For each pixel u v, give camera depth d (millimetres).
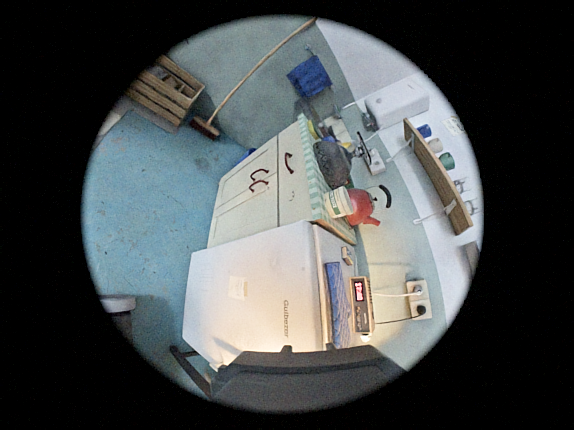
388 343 510
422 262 550
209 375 624
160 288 656
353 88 1014
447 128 592
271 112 1240
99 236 487
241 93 1064
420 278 534
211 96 1057
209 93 1030
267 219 601
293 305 320
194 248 885
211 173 1155
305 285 320
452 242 485
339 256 522
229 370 65
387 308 578
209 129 1131
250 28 637
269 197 642
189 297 674
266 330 338
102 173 541
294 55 815
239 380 54
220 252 602
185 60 758
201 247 925
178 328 648
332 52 780
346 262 555
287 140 709
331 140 717
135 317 508
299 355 77
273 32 671
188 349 636
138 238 642
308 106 879
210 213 1053
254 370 64
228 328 424
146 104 747
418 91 622
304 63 811
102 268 464
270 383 52
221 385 60
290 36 668
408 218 649
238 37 683
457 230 459
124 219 605
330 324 315
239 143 1545
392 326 532
